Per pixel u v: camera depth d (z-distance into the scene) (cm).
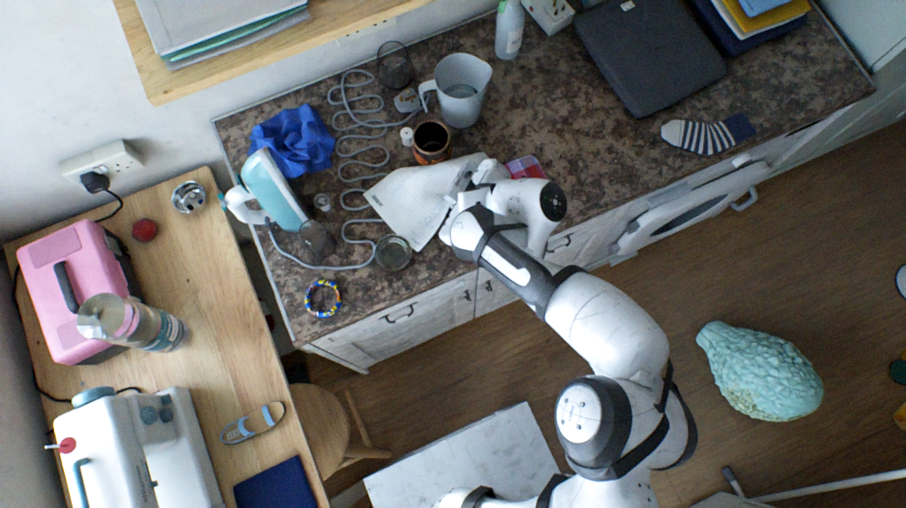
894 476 166.5
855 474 201.5
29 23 98.1
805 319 216.2
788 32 144.5
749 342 191.8
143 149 139.0
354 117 138.3
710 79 137.0
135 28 93.6
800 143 167.6
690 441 75.4
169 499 123.5
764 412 187.5
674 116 138.5
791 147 171.5
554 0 139.3
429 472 122.4
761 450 203.8
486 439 124.1
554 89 140.8
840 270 221.2
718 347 198.5
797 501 199.3
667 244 224.7
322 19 93.8
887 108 193.4
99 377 138.7
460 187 111.6
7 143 119.9
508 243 90.2
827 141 205.5
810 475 201.5
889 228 225.6
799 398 180.1
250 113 139.7
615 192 133.3
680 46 138.6
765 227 226.2
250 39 91.9
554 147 136.6
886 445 204.0
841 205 228.4
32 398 139.1
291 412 136.1
